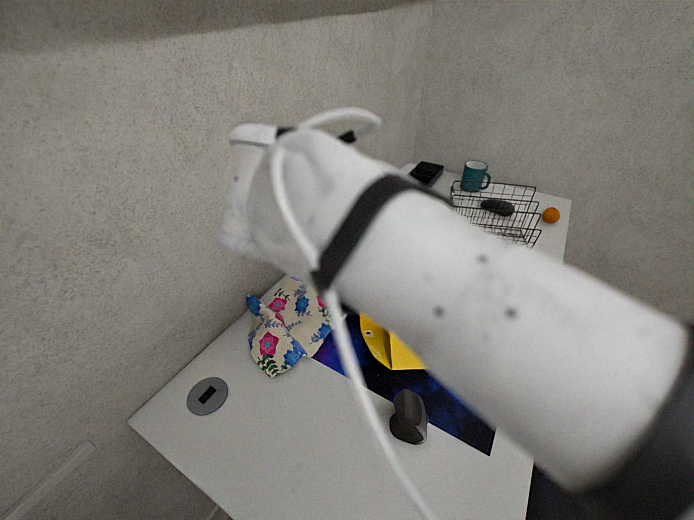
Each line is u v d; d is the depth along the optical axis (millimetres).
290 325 740
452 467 523
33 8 321
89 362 493
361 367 660
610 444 105
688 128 963
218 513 991
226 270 681
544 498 708
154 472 700
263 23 555
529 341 120
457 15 1097
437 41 1169
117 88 405
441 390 622
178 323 617
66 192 396
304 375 648
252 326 729
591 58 987
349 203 159
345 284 167
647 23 891
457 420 579
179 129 491
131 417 587
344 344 160
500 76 1130
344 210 161
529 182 1274
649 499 97
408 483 157
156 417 587
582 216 1244
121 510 654
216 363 670
